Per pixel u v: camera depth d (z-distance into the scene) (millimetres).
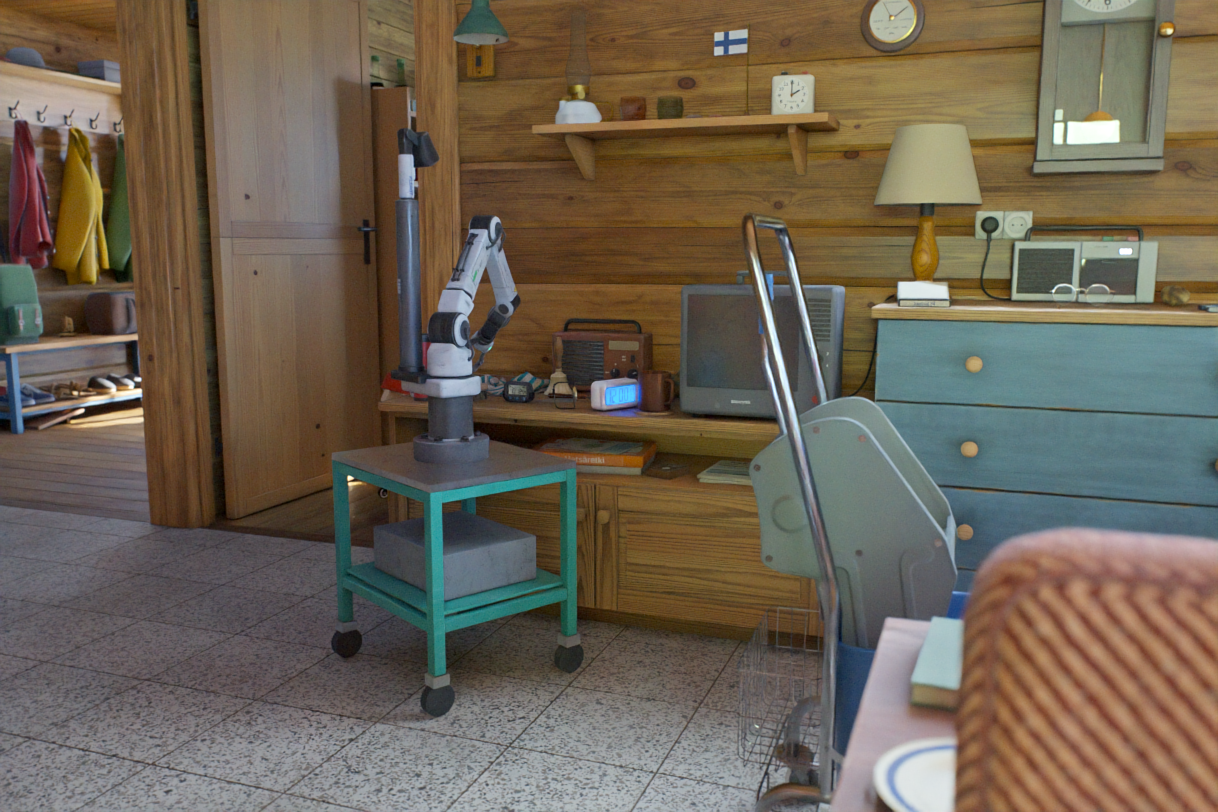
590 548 2609
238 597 2898
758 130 2672
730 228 2822
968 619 485
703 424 2448
